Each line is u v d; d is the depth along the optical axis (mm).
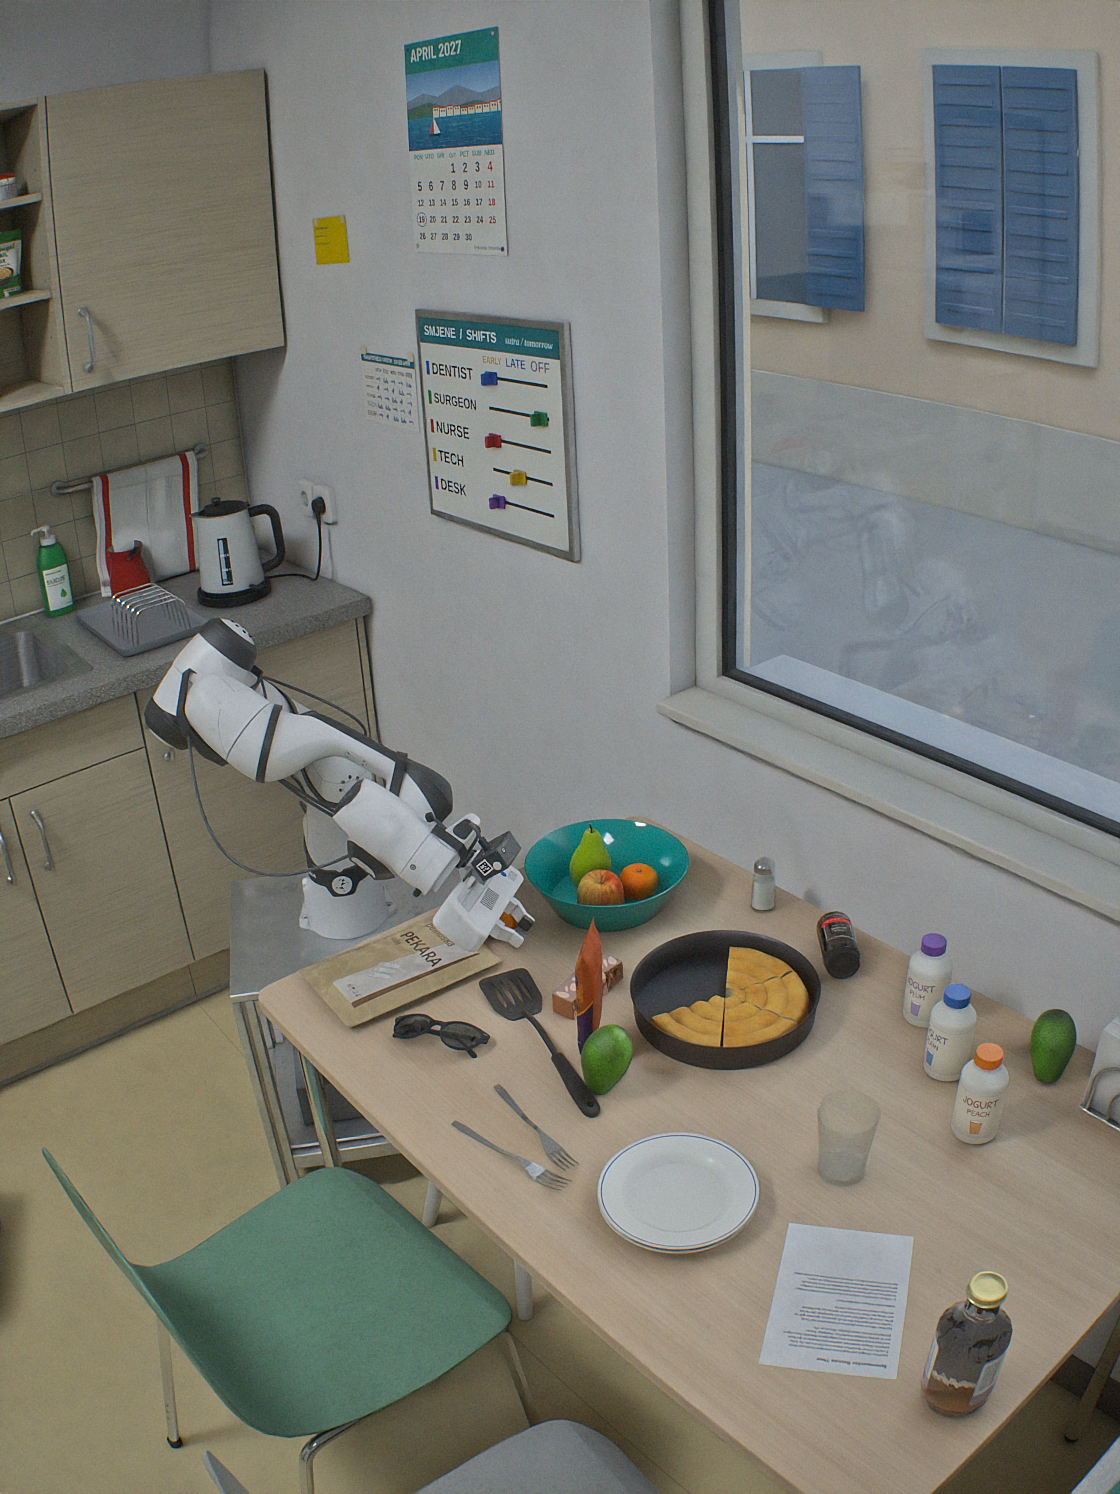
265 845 2901
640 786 2263
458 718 2700
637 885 1950
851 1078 1576
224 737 1779
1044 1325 1176
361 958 1827
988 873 1683
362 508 2744
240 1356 1510
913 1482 1020
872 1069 1588
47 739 2451
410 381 2425
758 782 2008
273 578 2992
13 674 2798
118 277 2453
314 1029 1722
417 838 1719
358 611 2818
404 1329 1577
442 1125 1540
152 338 2558
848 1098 1542
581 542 2169
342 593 2858
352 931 2258
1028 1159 1408
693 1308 1256
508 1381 1964
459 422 2315
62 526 2879
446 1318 1592
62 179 2281
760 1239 1340
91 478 2839
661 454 1937
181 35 2604
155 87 2331
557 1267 1321
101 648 2642
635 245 1821
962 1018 1511
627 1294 1280
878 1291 1253
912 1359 1162
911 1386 1130
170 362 2607
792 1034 1614
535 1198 1420
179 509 3004
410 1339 1561
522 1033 1700
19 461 2747
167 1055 2787
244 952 2230
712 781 2099
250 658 1891
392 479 2603
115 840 2631
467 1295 1633
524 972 1810
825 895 1965
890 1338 1191
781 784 1967
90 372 2488
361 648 2904
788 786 1955
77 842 2569
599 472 2070
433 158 2129
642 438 1959
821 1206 1378
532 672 2419
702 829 2161
